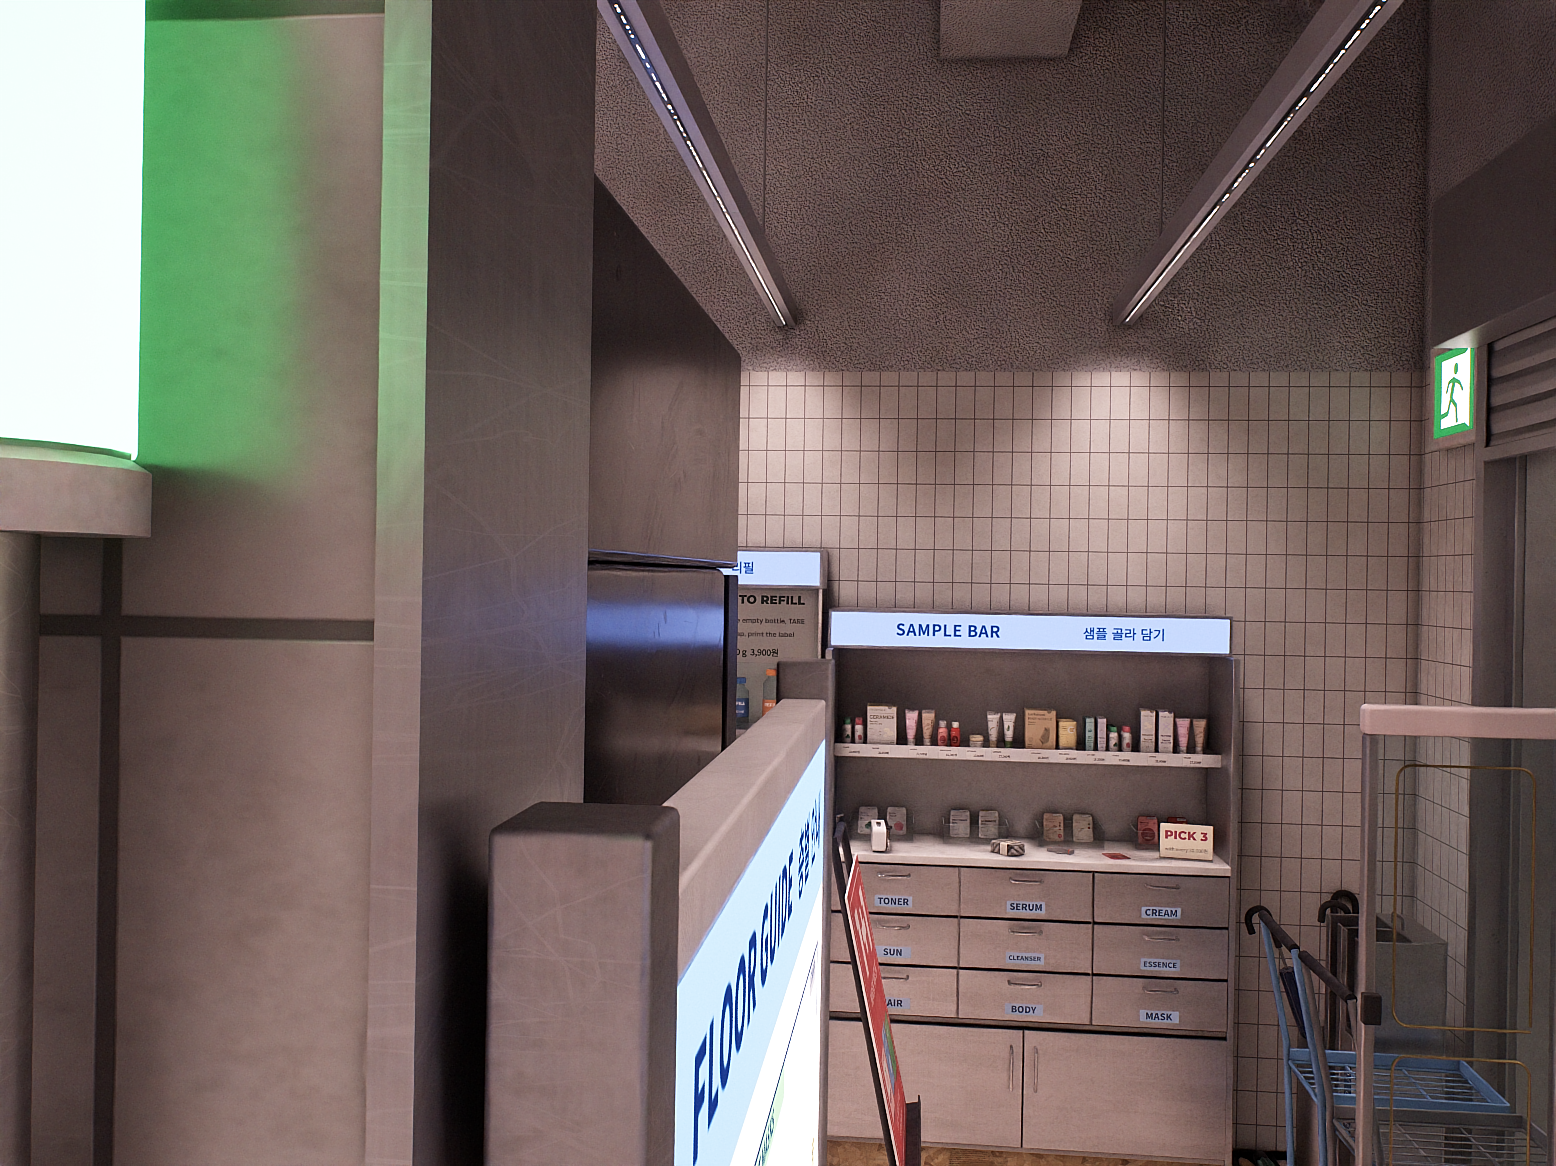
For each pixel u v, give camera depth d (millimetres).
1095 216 4200
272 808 223
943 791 4229
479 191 241
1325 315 4124
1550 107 3283
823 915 709
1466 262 3235
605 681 532
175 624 225
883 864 3918
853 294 4282
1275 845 4138
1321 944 4123
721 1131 341
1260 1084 4142
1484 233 3134
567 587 306
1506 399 3297
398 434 217
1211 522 4161
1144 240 4184
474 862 244
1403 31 4101
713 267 4332
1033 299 4221
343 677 222
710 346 780
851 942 2538
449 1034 233
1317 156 4128
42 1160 228
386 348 217
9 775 200
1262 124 2366
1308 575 4129
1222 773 3936
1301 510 4131
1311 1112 3867
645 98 4357
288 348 223
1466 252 3236
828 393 4290
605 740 534
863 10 4280
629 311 564
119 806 226
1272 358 4141
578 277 311
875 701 4253
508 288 259
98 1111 227
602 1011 232
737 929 365
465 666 238
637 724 595
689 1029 289
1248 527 4148
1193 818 4146
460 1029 238
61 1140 227
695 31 4339
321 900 222
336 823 222
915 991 3907
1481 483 3400
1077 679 4185
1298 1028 3930
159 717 225
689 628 725
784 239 4307
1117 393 4192
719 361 816
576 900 233
